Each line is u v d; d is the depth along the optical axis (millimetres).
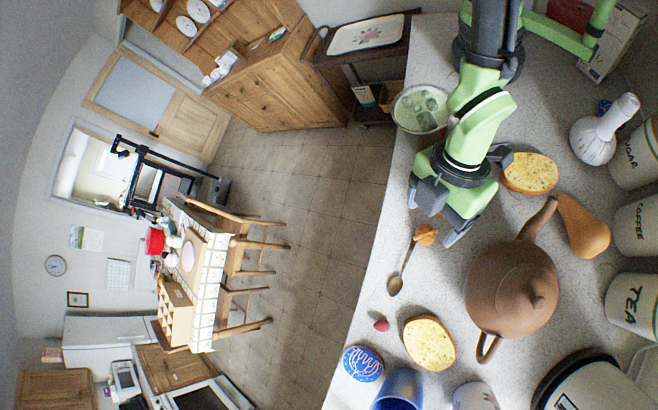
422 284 299
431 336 244
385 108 1281
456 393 195
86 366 612
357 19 965
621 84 147
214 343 1697
